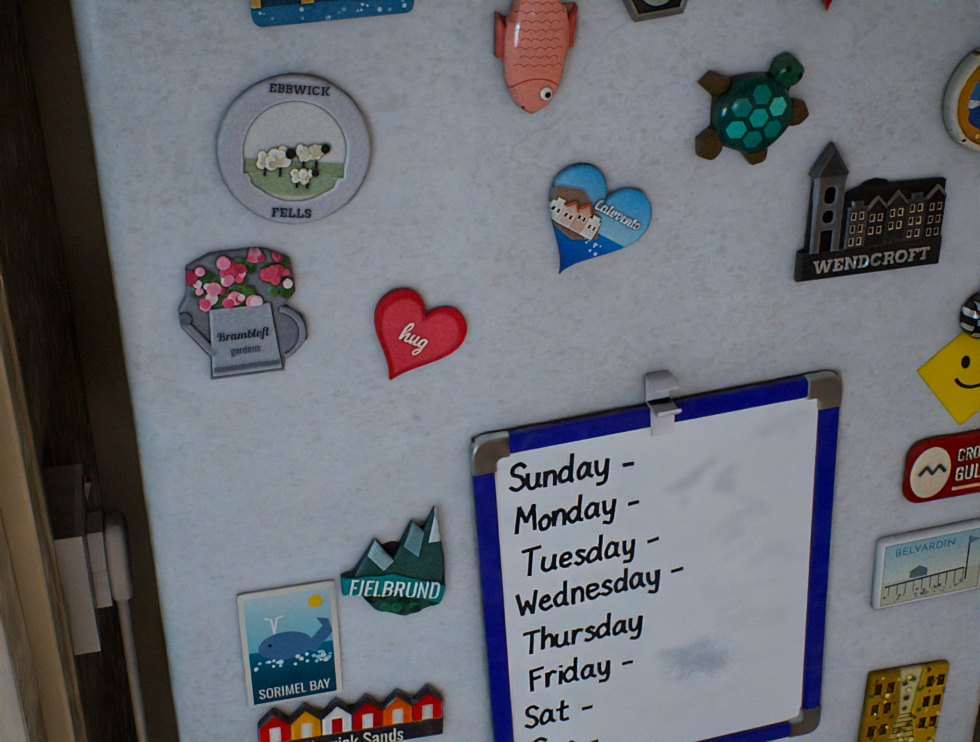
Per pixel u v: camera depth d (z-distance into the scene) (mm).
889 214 763
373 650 821
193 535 754
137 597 1530
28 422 750
